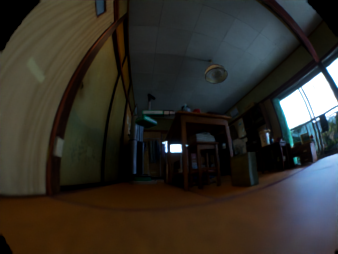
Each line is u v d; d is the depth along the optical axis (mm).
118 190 930
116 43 1097
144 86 2942
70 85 493
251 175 742
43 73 246
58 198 336
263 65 1947
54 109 404
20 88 133
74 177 666
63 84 435
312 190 207
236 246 134
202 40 1643
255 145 2578
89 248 116
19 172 163
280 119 2092
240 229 192
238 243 142
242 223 219
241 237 159
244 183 771
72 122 653
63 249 78
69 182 591
